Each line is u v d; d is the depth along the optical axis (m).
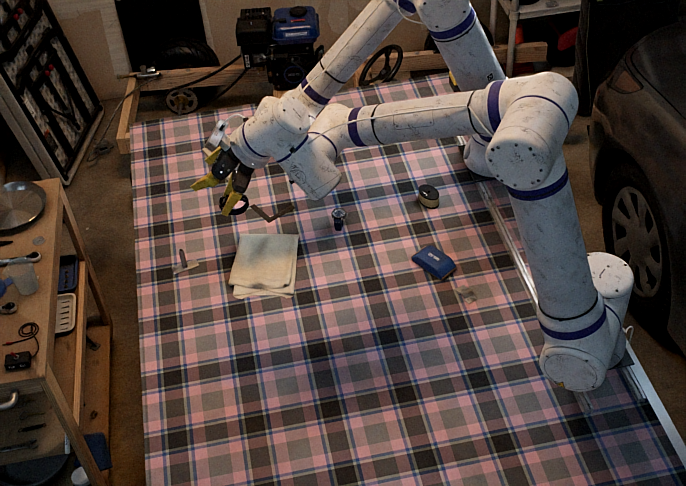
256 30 3.857
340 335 2.539
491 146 1.791
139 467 3.134
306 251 2.784
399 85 3.382
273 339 2.542
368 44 2.519
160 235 2.869
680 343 3.067
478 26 2.392
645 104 3.128
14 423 2.691
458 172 3.010
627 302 2.248
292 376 2.446
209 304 2.649
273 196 2.974
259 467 2.251
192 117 3.308
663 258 3.093
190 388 2.436
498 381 2.398
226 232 2.863
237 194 2.579
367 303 2.619
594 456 2.223
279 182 3.022
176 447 2.306
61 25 4.384
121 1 4.344
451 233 2.806
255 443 2.302
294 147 2.106
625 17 4.010
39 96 4.031
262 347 2.523
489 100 1.941
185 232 2.873
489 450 2.251
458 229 2.817
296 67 4.001
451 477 2.203
